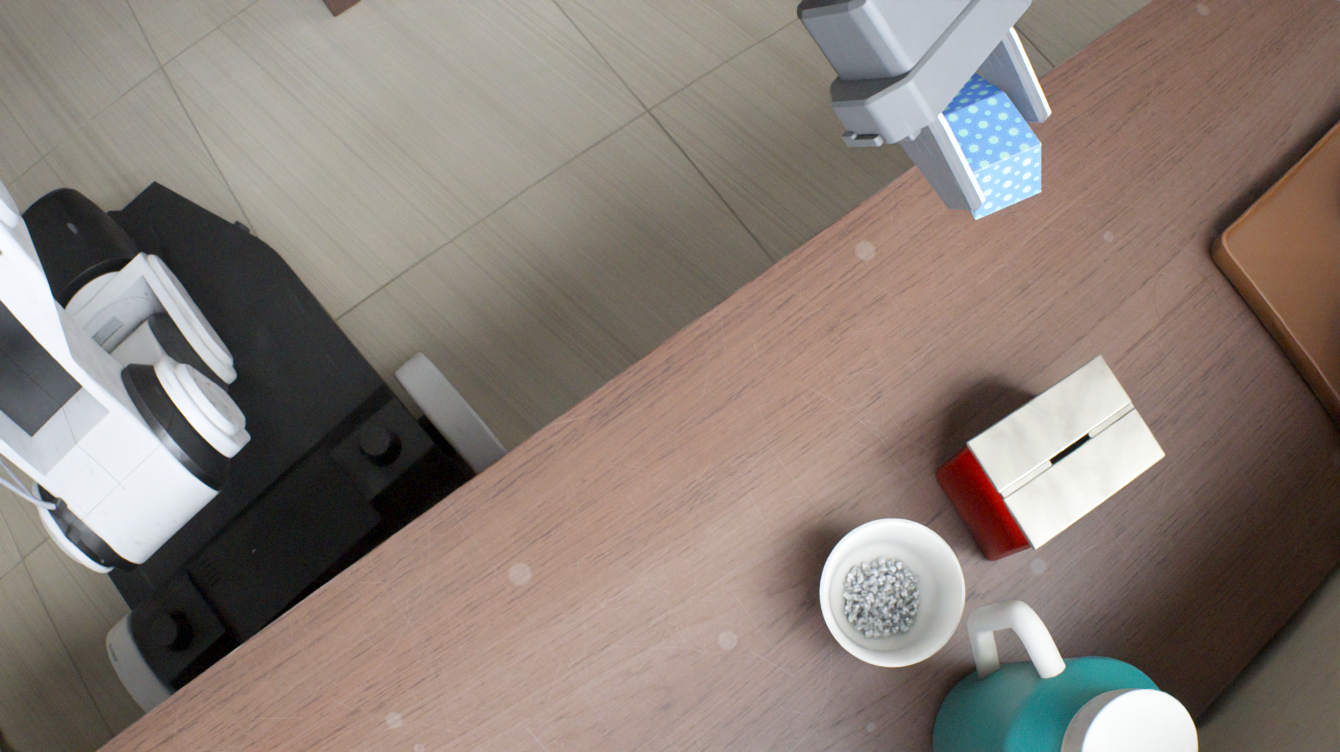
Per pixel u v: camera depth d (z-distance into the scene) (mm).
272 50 1667
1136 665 645
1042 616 654
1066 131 752
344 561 1257
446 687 634
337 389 1333
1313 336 709
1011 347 704
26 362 772
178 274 1373
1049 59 1693
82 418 800
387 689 632
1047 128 752
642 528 665
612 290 1559
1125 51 775
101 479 814
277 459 1306
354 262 1563
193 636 1197
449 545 659
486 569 656
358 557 1265
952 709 602
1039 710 480
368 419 1280
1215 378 701
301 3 1695
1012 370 699
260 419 1320
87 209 1236
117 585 1252
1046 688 487
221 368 1199
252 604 1232
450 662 639
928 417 689
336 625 643
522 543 661
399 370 1357
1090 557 665
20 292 702
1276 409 696
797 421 687
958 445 684
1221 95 768
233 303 1363
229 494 1291
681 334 701
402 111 1636
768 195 1607
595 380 1521
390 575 653
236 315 1358
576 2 1699
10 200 712
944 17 455
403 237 1575
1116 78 768
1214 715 649
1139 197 739
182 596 1211
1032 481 587
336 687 632
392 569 654
